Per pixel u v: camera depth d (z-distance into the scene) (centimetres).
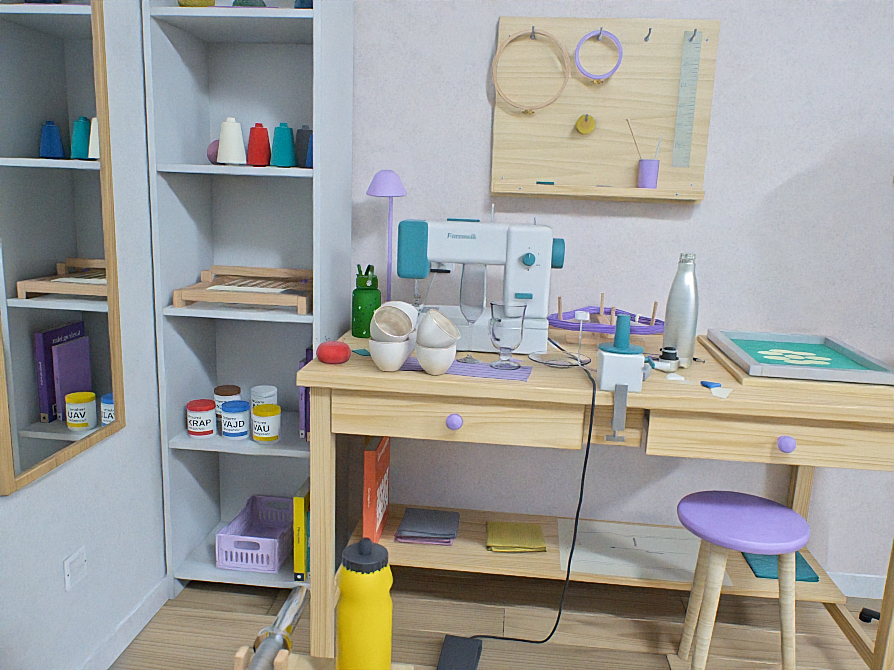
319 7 164.1
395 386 147.5
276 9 165.5
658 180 194.3
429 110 198.9
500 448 216.0
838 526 210.2
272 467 222.5
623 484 214.3
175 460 194.5
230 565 198.3
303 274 196.3
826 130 189.7
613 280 202.9
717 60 189.0
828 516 209.9
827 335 199.9
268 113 201.4
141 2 169.6
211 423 193.0
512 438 149.7
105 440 165.1
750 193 194.7
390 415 151.4
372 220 206.5
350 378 148.2
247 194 206.5
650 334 187.2
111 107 159.8
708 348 184.0
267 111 201.3
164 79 176.9
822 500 209.2
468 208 203.1
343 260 198.8
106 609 169.6
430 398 149.8
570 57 190.5
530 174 197.4
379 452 188.7
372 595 93.0
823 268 196.5
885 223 192.7
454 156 200.7
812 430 143.0
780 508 162.7
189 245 195.4
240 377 217.7
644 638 189.2
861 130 188.8
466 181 201.7
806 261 196.6
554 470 215.7
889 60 184.9
